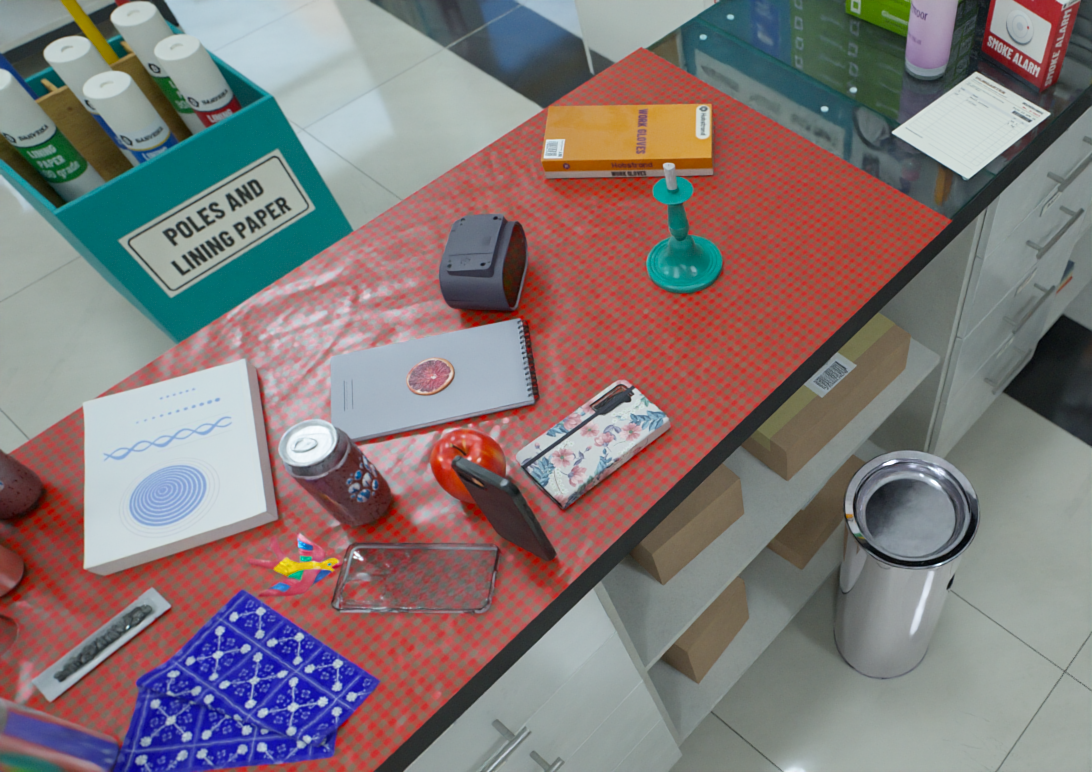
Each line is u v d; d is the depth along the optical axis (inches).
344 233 90.89
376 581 34.46
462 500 35.25
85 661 32.23
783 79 51.77
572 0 123.87
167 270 78.82
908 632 65.35
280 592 34.07
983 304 63.03
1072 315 96.95
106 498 35.03
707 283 42.53
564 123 46.70
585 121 46.84
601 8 104.96
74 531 35.15
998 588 80.02
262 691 31.87
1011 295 67.96
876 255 44.19
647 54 51.88
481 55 116.98
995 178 47.63
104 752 29.78
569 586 34.97
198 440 36.58
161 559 34.65
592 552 35.39
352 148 107.05
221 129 75.74
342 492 33.10
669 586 55.87
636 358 40.43
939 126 49.36
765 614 73.46
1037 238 64.52
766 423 57.60
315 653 32.87
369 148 107.14
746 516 58.60
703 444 38.16
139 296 78.19
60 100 78.01
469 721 36.49
